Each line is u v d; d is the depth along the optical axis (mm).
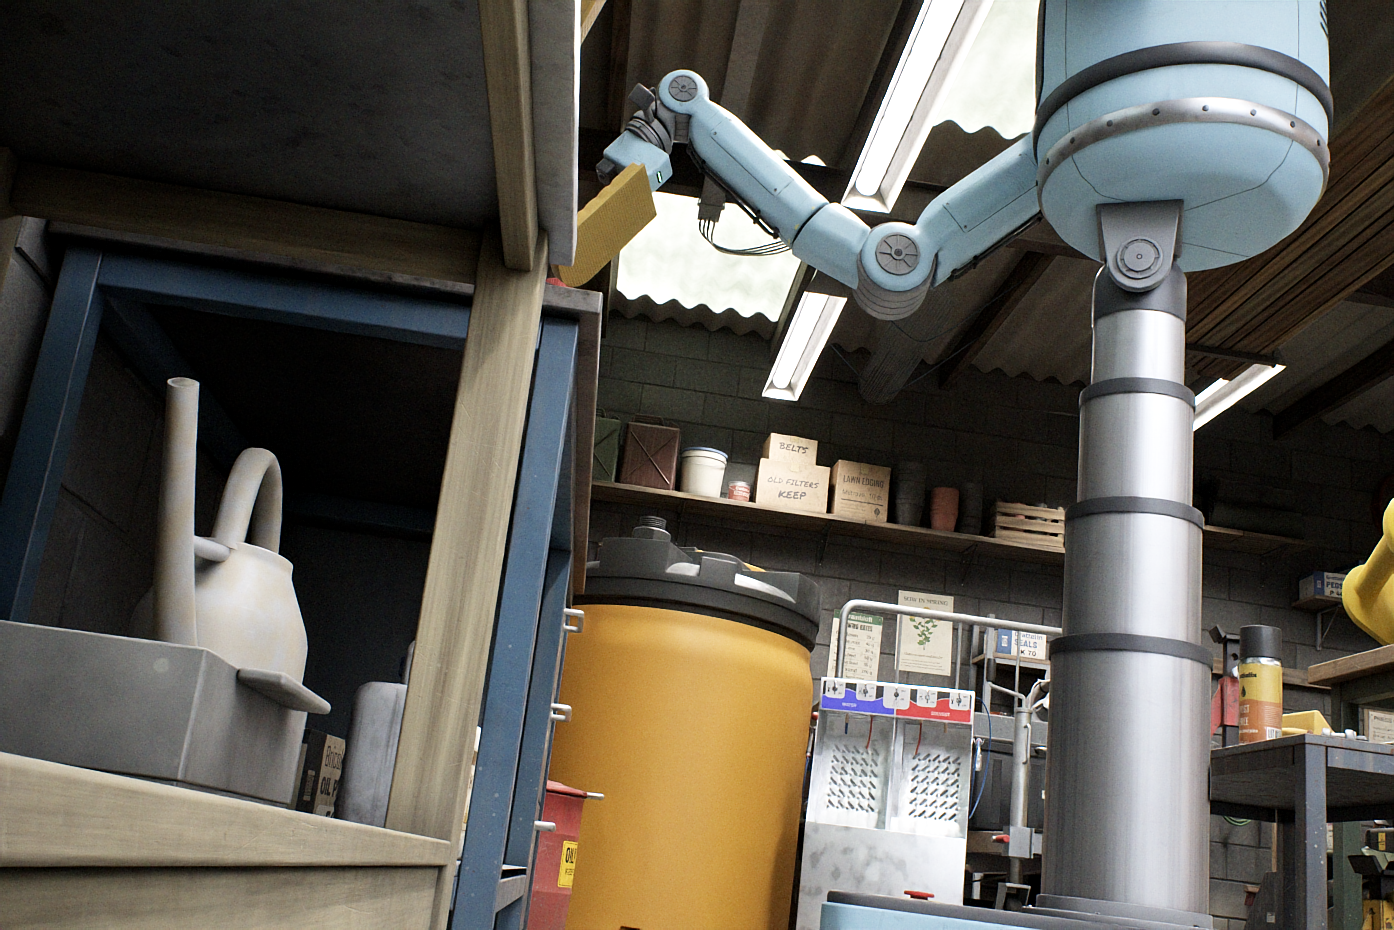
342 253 1385
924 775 4096
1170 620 1364
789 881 4341
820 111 6084
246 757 527
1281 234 1532
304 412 2208
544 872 3256
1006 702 8158
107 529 1992
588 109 6337
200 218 1380
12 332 1601
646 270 7962
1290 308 5690
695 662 4193
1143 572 1375
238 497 976
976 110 5892
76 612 1909
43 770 271
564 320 1689
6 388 1605
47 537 1776
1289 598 8499
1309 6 1472
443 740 1244
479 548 1293
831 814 4081
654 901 3994
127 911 360
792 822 4354
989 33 5431
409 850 907
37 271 1653
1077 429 8652
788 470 8061
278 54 1134
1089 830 1315
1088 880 1303
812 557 8276
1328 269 5330
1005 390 8675
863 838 3829
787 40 5572
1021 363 8485
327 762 2357
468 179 1303
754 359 8571
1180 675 1341
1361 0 4945
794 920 5350
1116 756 1322
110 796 311
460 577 1284
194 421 789
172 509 800
